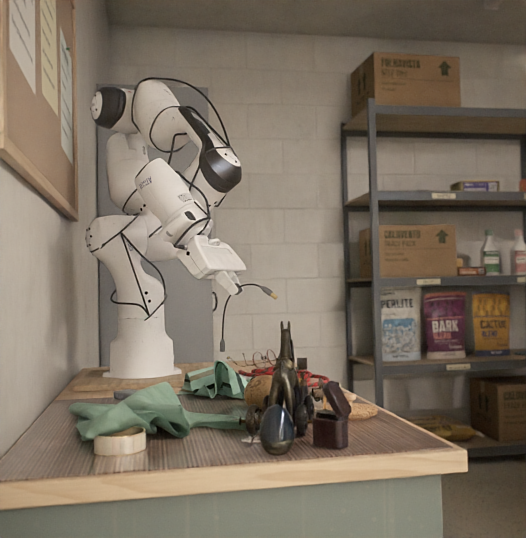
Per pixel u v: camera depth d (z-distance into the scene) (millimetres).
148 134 1443
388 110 3320
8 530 734
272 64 3736
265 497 789
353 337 3766
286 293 3703
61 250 1523
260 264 3681
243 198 3677
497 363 3381
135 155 1597
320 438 849
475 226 3932
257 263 3678
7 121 909
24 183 1087
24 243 1077
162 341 1532
